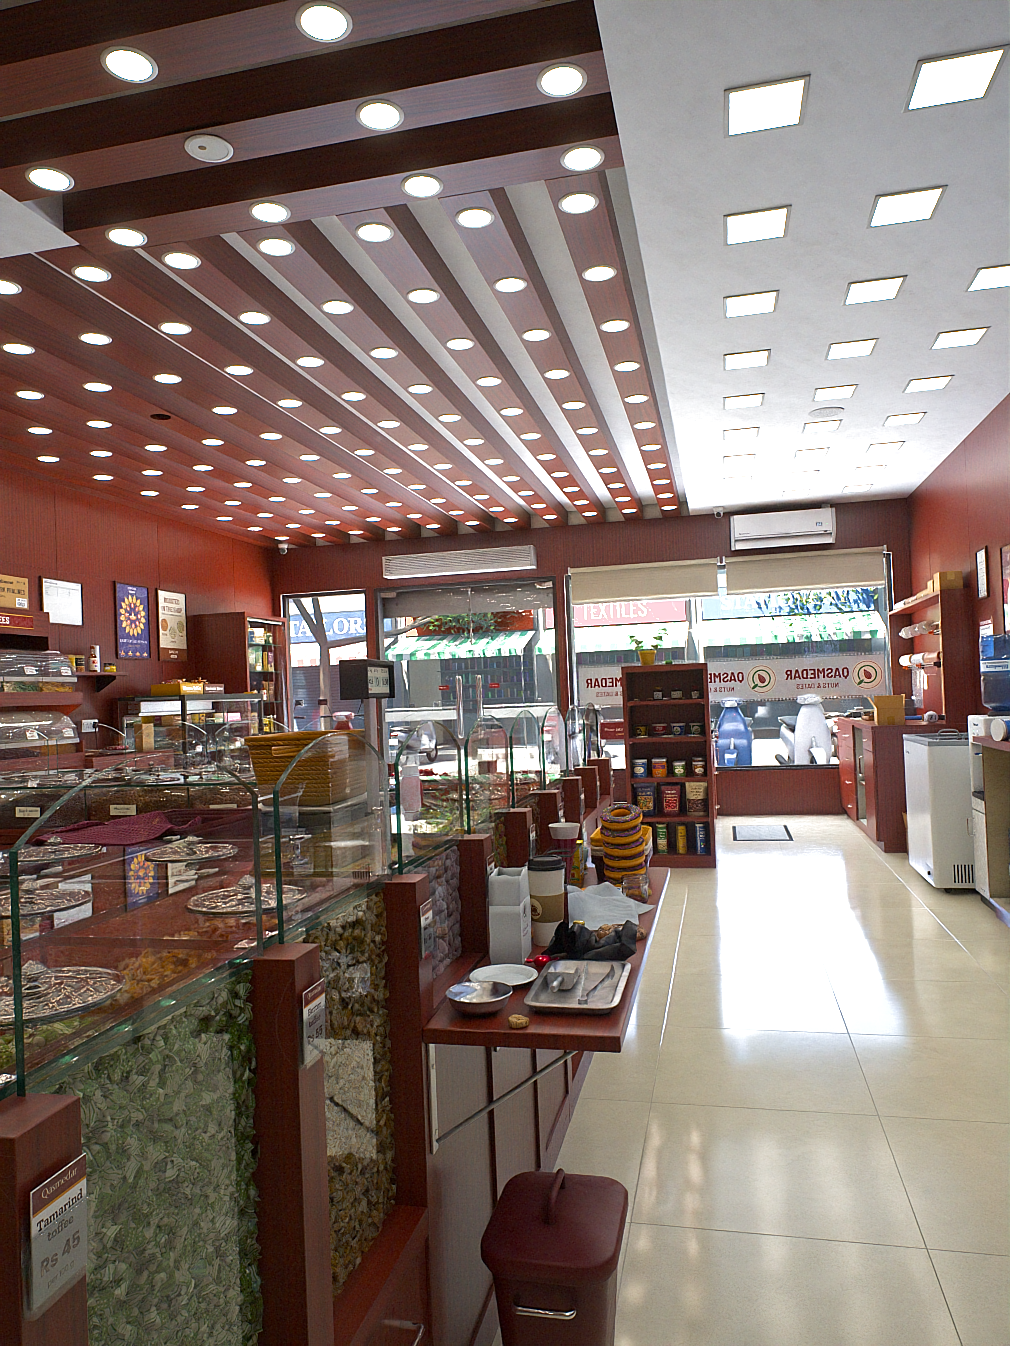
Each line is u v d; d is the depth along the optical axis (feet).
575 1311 4.648
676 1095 8.954
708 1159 7.716
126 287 11.638
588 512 27.396
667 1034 10.545
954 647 20.737
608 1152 7.901
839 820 26.300
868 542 27.363
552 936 5.988
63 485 21.615
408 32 8.028
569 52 7.744
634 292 13.460
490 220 10.332
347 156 9.492
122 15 7.326
